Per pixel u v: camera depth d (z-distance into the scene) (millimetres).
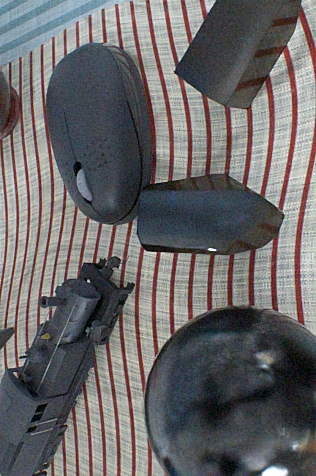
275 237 267
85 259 345
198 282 293
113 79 302
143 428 312
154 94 316
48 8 377
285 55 267
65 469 349
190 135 300
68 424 349
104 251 336
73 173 305
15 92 390
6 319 391
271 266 268
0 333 138
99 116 296
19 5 397
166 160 309
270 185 270
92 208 305
